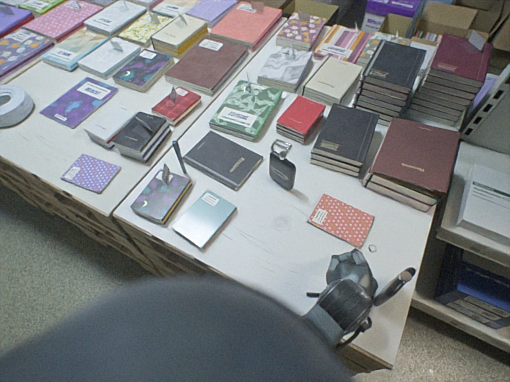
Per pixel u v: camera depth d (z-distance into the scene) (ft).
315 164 3.037
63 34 4.392
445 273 3.665
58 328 0.262
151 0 4.781
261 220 2.713
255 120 3.259
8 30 4.454
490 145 3.289
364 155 2.812
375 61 3.095
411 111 3.366
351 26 7.945
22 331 4.060
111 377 0.189
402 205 2.756
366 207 2.755
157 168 3.075
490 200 2.837
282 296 2.344
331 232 2.590
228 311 0.266
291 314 0.329
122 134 3.088
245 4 4.621
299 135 3.137
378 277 2.403
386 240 2.573
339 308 1.440
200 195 2.879
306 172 2.992
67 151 3.248
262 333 0.254
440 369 3.683
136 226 2.736
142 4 4.815
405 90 2.906
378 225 2.653
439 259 3.945
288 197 2.838
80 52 4.116
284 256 2.522
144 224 2.726
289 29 4.186
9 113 3.386
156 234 2.668
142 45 4.258
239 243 2.598
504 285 3.240
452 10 6.446
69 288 4.360
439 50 3.065
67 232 4.857
